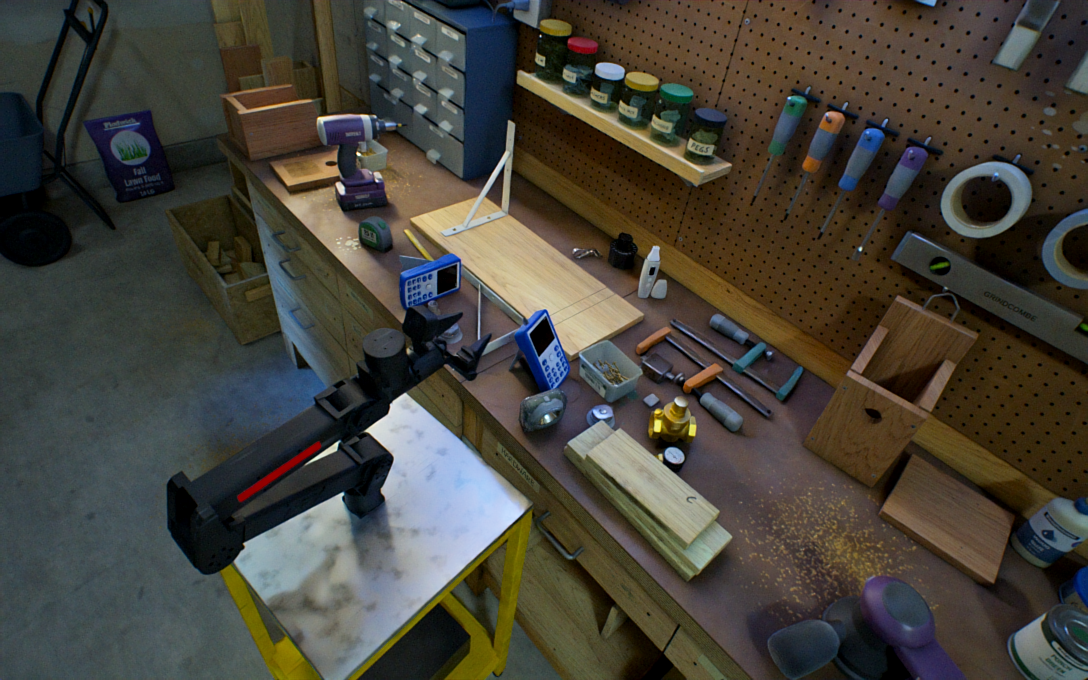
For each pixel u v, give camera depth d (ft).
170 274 8.700
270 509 2.813
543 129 5.512
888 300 3.802
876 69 3.352
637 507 3.262
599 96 4.516
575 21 4.762
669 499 3.251
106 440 6.618
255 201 6.009
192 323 8.056
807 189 3.908
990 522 3.584
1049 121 2.899
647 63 4.425
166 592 5.562
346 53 7.840
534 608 5.223
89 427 6.708
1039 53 2.831
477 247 4.931
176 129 10.354
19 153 7.698
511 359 4.133
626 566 3.270
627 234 5.030
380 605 3.113
